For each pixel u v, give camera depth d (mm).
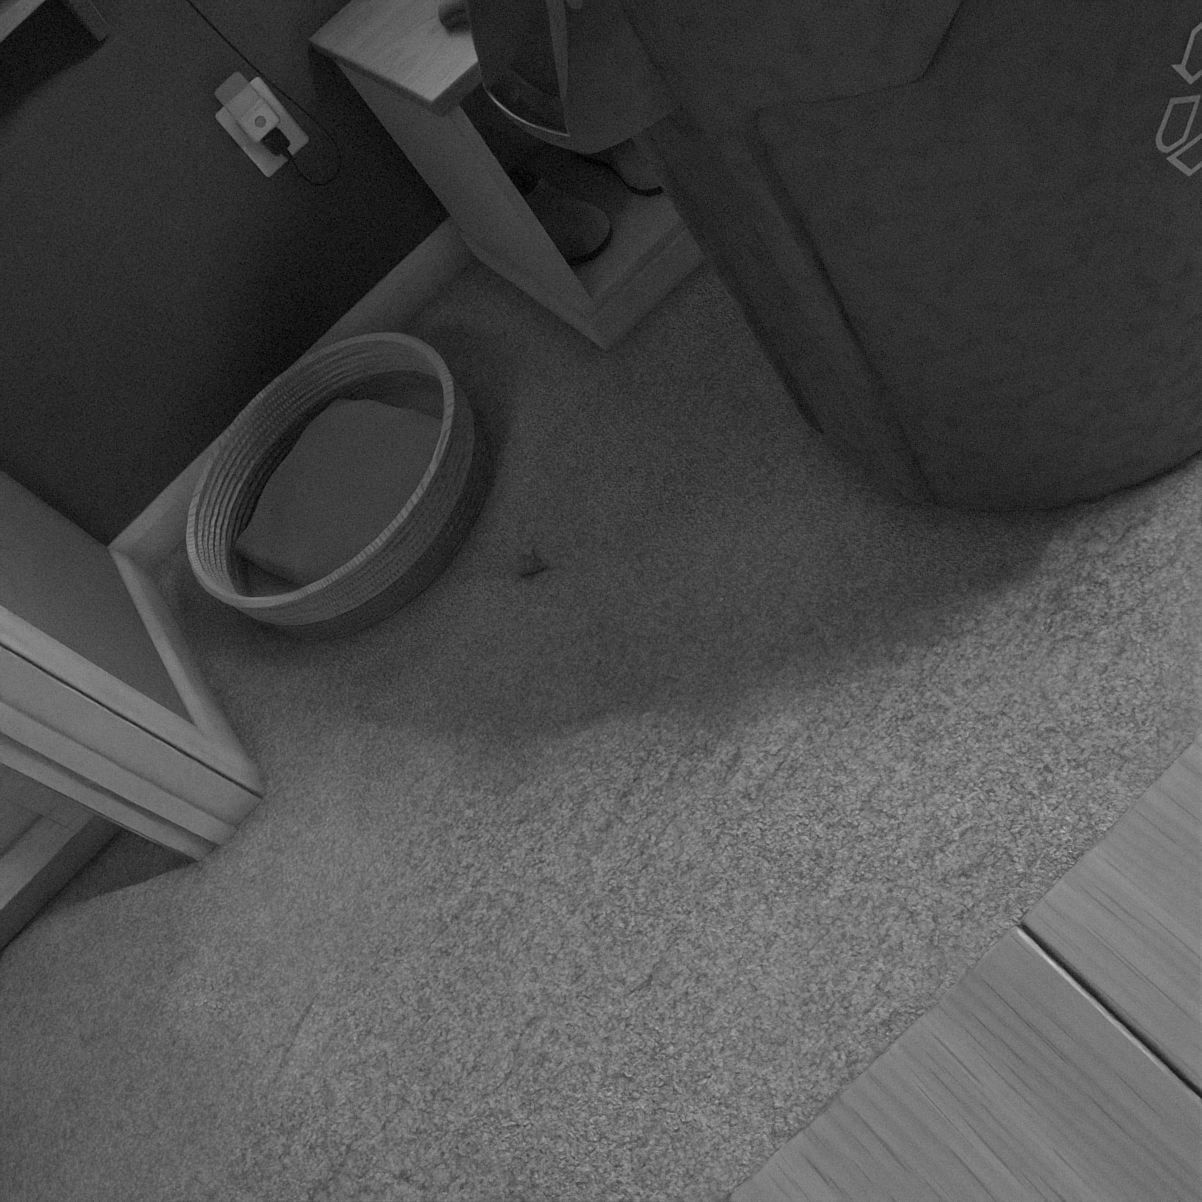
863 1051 1055
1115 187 871
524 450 1653
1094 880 338
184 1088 1378
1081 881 340
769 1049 1095
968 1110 323
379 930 1365
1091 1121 306
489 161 1422
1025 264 930
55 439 1727
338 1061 1301
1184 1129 295
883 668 1239
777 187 920
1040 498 1212
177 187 1624
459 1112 1205
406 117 1550
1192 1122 294
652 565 1449
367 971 1344
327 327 1876
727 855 1215
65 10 1415
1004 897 1066
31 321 1613
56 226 1561
